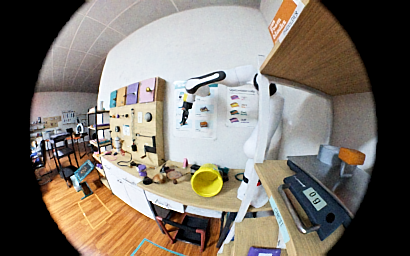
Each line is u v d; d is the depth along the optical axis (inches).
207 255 18.28
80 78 58.18
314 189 3.40
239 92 32.13
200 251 19.93
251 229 11.29
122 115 38.32
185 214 40.73
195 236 28.09
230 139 35.07
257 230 10.66
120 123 40.01
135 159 40.18
